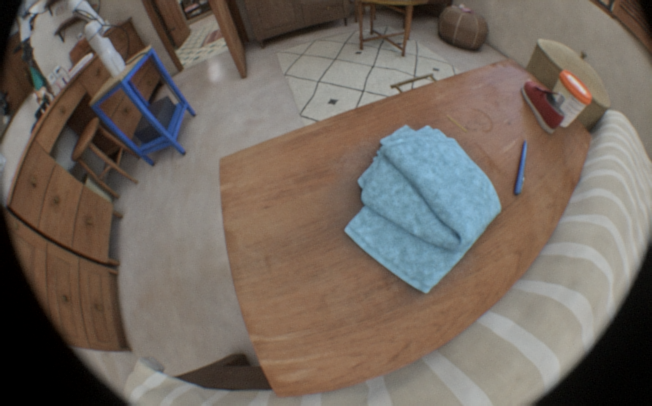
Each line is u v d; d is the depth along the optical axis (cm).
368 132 32.9
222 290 50.7
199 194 77.2
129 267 50.2
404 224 20.0
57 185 25.8
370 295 17.7
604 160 14.3
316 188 27.5
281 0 135.5
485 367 5.9
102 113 54.4
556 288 8.3
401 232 20.9
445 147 24.5
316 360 12.7
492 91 36.7
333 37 160.0
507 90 36.6
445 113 33.8
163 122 84.7
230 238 23.4
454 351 10.9
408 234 20.5
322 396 9.6
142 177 86.1
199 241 63.0
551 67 34.2
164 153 96.5
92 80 59.6
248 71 140.8
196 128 106.6
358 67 123.9
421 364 11.6
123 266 49.6
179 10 245.5
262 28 147.8
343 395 9.6
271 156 31.9
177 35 233.7
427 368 10.4
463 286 16.1
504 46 125.8
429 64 121.2
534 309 8.5
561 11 55.8
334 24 184.4
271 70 136.2
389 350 12.8
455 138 30.0
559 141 25.0
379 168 25.3
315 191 27.2
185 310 43.1
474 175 20.0
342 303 17.5
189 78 155.0
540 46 38.1
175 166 89.1
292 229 24.0
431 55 128.9
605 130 19.1
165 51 147.7
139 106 62.1
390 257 19.8
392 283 18.3
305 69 129.2
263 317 16.5
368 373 11.0
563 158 22.5
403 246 20.0
